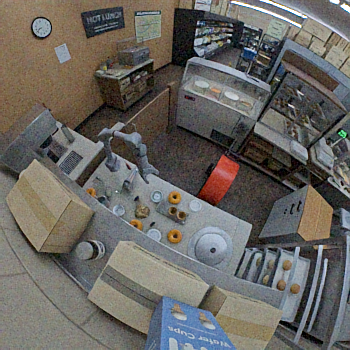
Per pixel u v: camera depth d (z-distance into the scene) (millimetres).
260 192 2141
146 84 3194
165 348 88
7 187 437
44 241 262
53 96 1635
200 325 163
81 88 2066
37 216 288
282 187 2216
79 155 1195
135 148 748
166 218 1010
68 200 328
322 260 555
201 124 2276
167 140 2497
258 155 2155
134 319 219
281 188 2204
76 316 189
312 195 1303
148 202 1056
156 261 308
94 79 2211
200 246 910
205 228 987
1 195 345
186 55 3815
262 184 2216
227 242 942
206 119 2137
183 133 2604
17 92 1057
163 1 2098
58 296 210
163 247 444
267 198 2095
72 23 1128
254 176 2279
